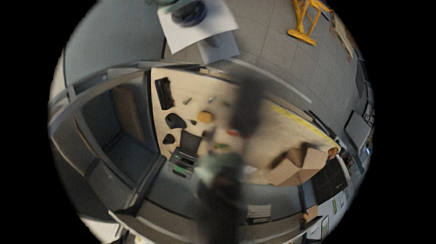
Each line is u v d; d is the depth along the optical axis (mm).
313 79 754
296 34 483
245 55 913
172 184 603
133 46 531
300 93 940
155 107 462
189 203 515
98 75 315
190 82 356
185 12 195
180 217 404
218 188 58
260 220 422
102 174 350
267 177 448
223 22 265
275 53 793
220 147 502
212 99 368
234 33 787
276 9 410
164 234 227
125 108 497
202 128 470
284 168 360
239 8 560
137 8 239
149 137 640
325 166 565
